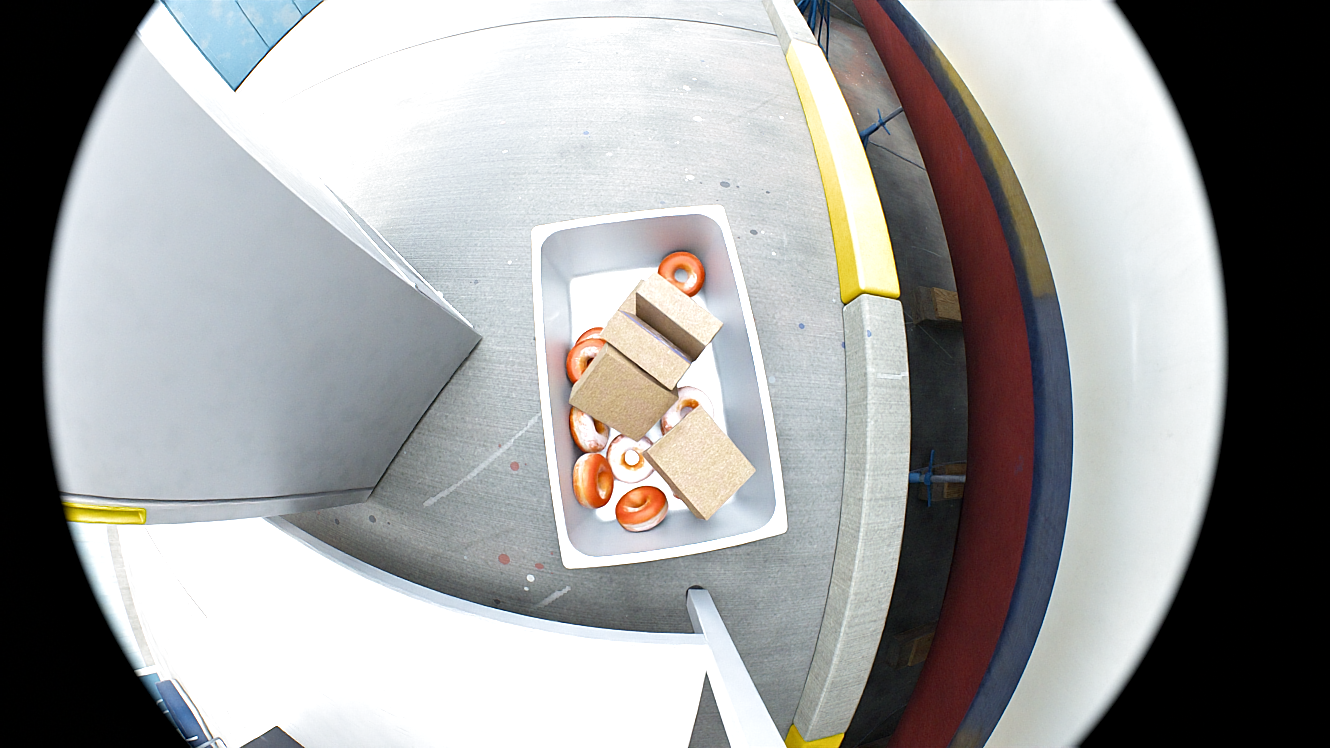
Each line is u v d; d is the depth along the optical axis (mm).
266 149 201
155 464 114
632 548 460
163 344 115
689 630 535
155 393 113
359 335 369
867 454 531
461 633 337
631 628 538
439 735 281
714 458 491
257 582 320
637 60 877
